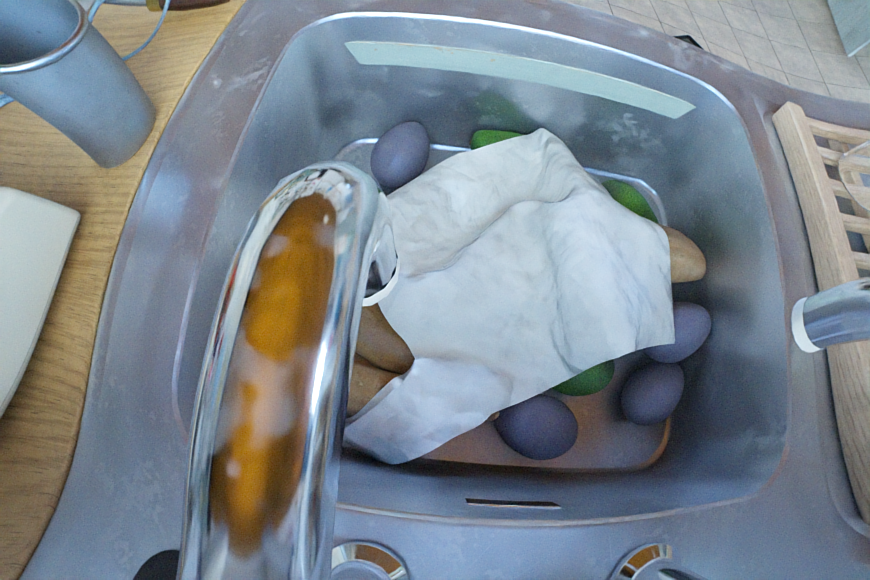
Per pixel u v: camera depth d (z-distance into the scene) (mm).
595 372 363
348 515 206
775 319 270
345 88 409
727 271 350
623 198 418
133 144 259
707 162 388
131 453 203
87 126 212
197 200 258
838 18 1862
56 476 191
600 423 404
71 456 198
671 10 1748
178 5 318
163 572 174
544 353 372
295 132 367
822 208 266
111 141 237
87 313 227
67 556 179
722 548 201
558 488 309
